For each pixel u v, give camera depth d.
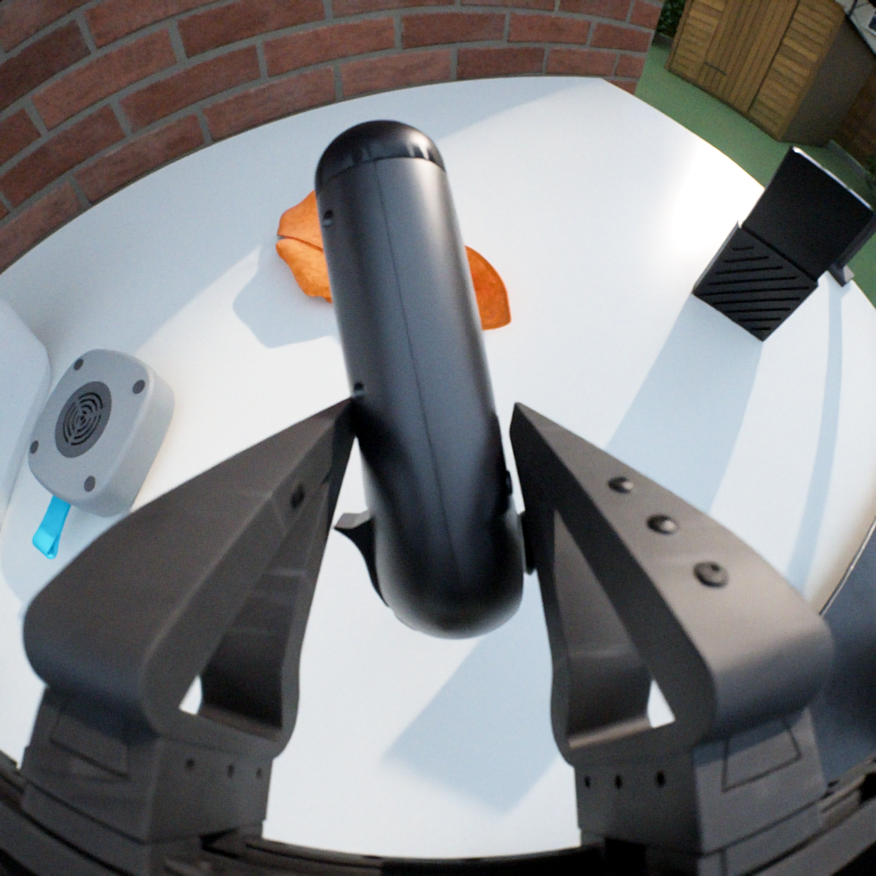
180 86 0.359
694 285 0.308
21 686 0.164
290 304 0.287
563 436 0.075
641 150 0.417
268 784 0.051
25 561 0.201
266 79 0.423
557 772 0.173
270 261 0.306
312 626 0.204
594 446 0.071
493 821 0.162
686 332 0.289
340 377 0.262
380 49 0.455
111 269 0.312
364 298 0.081
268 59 0.393
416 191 0.078
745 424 0.258
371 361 0.082
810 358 0.291
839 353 0.298
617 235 0.332
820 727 0.147
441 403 0.080
